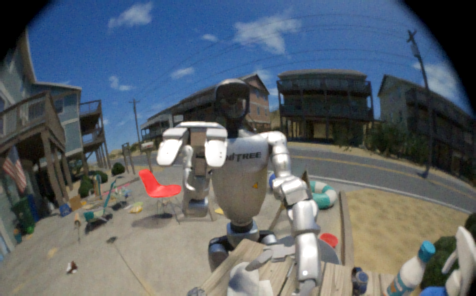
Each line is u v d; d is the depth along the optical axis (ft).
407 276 0.348
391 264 2.621
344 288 0.827
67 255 4.399
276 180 1.312
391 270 2.441
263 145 1.514
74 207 9.672
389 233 3.825
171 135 0.578
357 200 6.829
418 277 0.266
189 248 5.320
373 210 5.588
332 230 5.104
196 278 4.032
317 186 7.900
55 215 9.115
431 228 2.472
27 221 5.547
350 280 0.869
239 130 1.521
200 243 5.551
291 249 0.724
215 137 0.598
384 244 3.483
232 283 1.117
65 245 5.078
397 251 2.891
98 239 5.856
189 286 3.761
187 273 4.221
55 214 9.365
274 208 7.404
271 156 1.536
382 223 4.516
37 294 1.675
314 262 0.560
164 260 4.763
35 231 5.997
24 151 6.179
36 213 7.801
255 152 1.492
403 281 0.365
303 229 0.694
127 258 4.783
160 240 5.839
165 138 0.583
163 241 5.772
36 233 5.736
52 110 7.672
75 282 3.163
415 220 3.601
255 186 1.625
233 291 1.025
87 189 13.176
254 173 1.547
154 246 5.483
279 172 1.429
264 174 1.612
